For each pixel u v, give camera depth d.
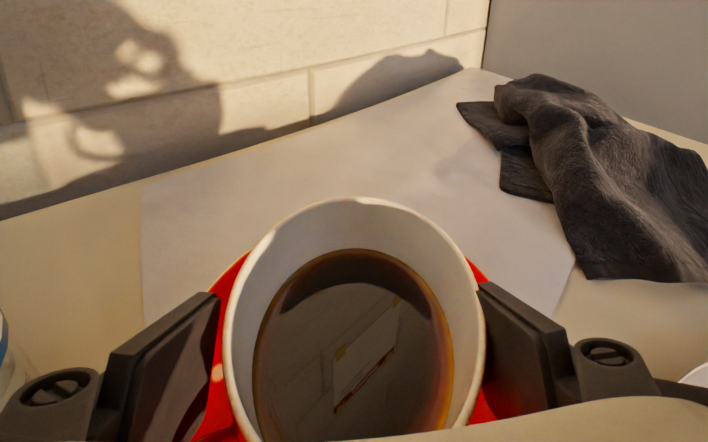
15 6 0.141
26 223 0.135
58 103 0.163
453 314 0.081
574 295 0.122
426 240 0.099
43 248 0.124
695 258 0.119
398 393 0.064
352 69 0.344
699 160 0.192
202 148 0.238
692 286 0.118
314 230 0.106
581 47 0.416
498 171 0.226
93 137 0.179
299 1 0.282
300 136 0.271
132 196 0.171
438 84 0.418
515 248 0.152
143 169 0.206
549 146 0.200
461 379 0.062
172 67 0.213
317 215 0.105
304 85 0.303
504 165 0.227
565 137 0.193
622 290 0.122
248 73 0.259
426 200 0.195
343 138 0.274
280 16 0.271
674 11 0.316
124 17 0.184
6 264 0.111
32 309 0.097
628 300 0.116
